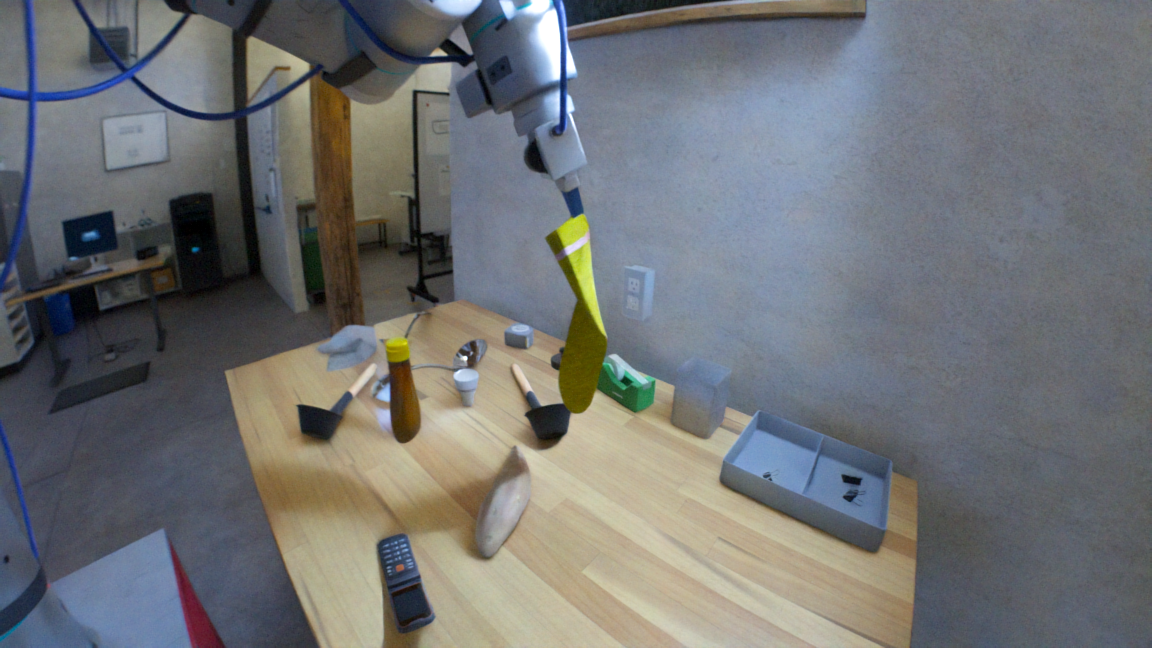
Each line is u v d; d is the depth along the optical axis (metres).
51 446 1.522
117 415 1.966
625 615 0.440
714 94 0.825
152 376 2.484
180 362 2.750
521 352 1.075
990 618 0.608
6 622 0.160
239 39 4.361
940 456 0.661
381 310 4.133
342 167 2.535
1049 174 0.457
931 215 0.608
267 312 3.930
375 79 0.380
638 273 0.994
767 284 0.843
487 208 1.390
